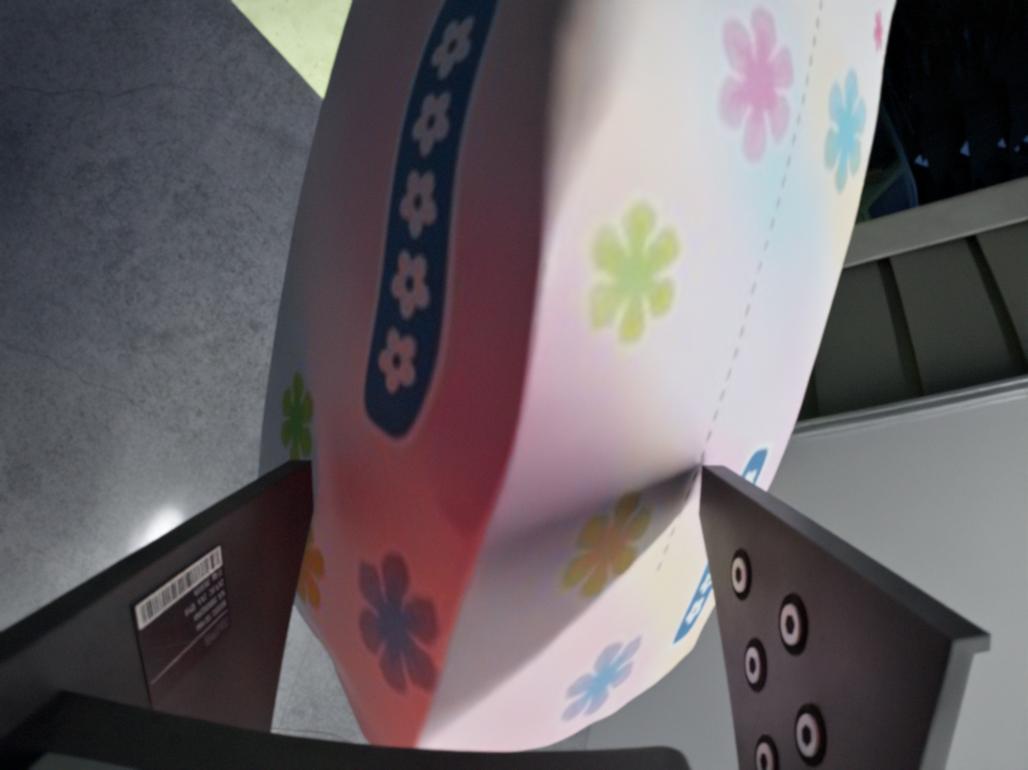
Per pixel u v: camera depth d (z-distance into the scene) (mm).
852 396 739
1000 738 374
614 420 87
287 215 442
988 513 486
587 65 64
